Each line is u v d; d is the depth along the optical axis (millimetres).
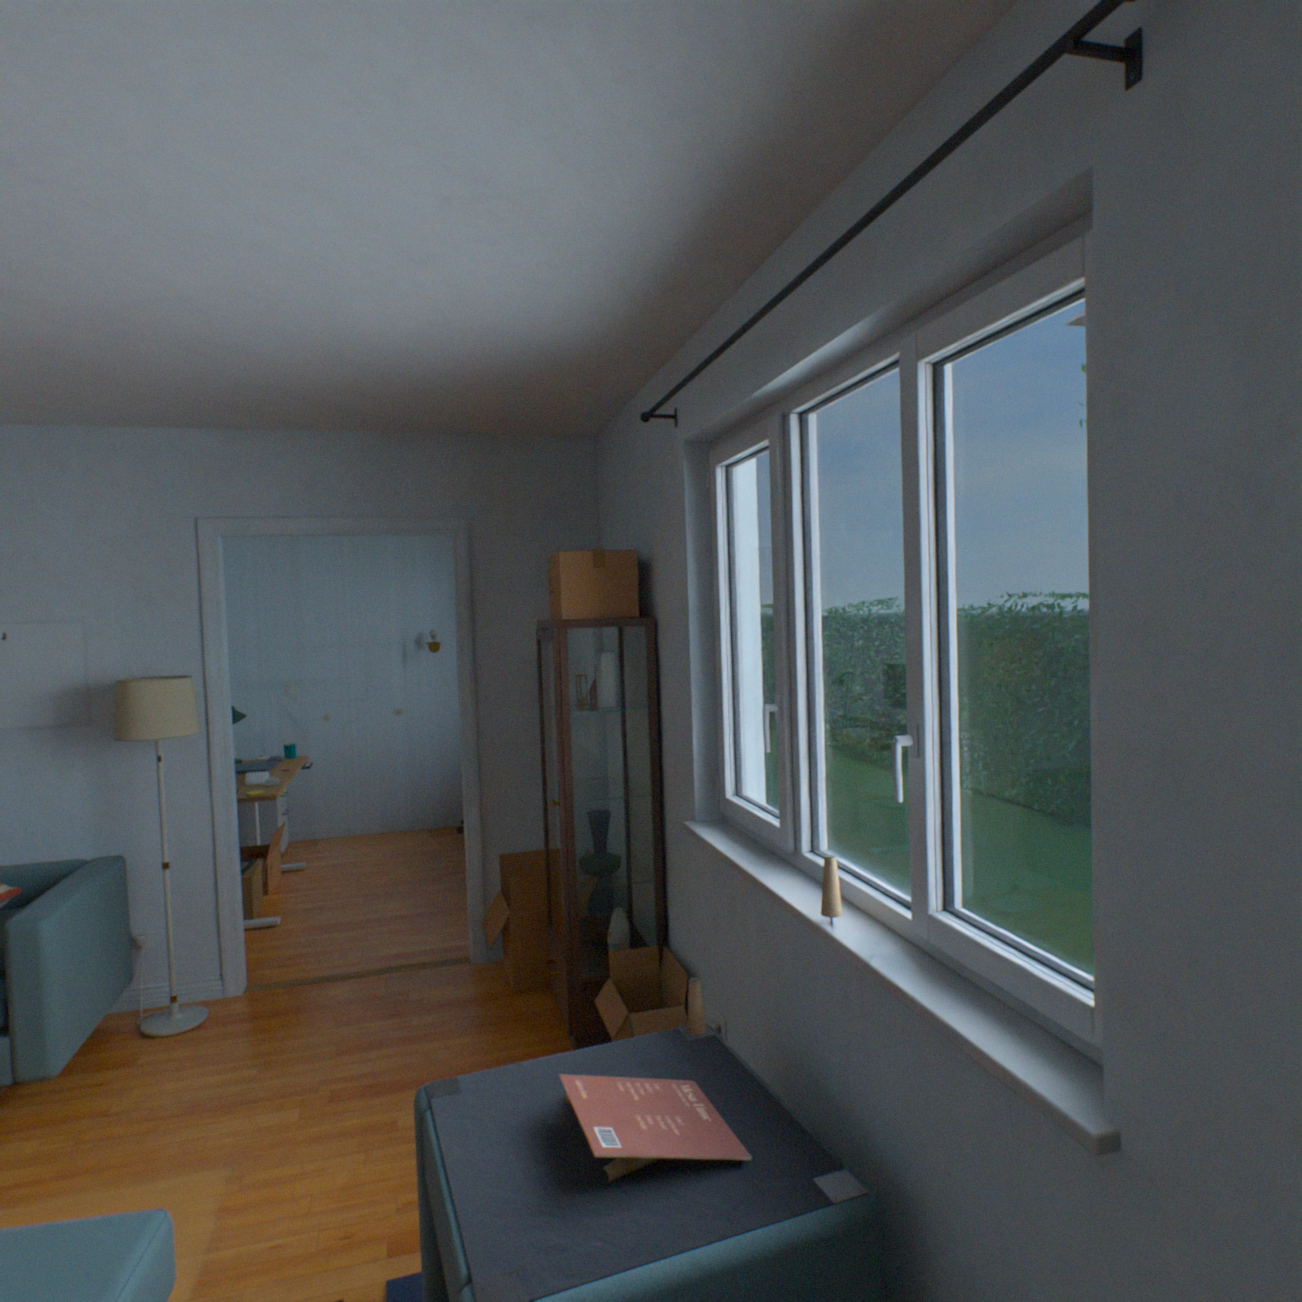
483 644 4100
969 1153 1489
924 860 1716
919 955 1753
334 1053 3315
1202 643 1002
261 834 5961
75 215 1799
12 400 3208
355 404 3440
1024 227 1312
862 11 1262
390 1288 2123
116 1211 2456
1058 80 1180
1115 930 1149
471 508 4065
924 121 1483
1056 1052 1360
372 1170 2601
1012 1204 1382
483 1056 3254
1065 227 1308
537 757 4183
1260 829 943
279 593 6507
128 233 1889
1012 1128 1374
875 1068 1796
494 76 1384
